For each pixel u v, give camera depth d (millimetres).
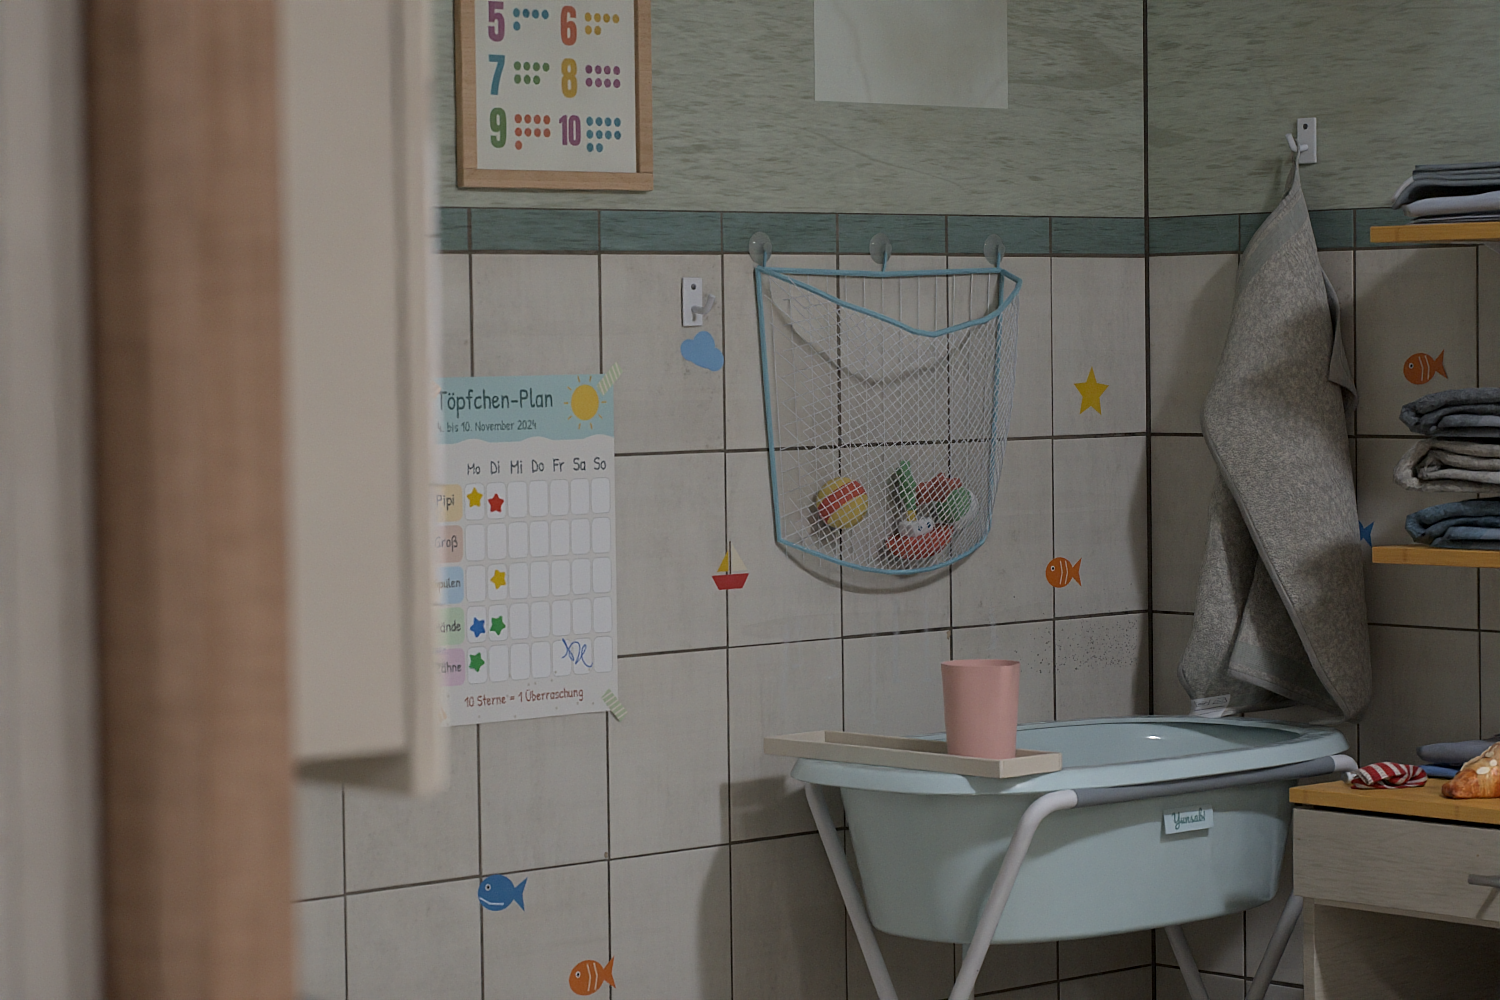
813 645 4979
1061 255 5278
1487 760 4565
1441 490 4703
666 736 4813
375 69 1615
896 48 5054
